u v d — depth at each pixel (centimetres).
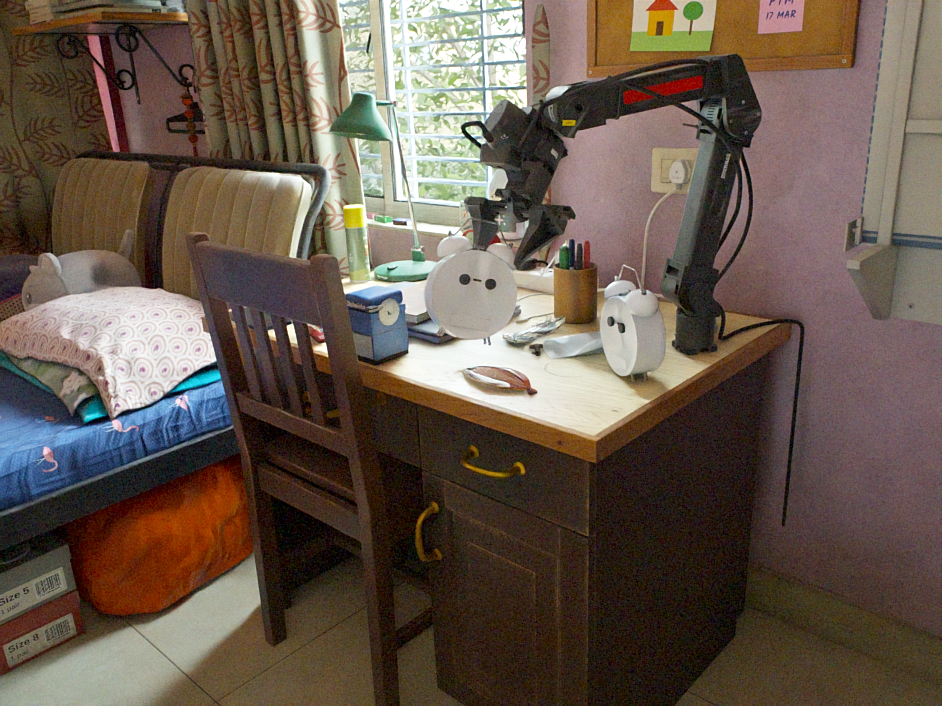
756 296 153.9
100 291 208.1
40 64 283.8
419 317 143.1
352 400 123.4
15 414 174.9
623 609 122.2
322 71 207.1
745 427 144.3
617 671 124.9
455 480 126.1
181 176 226.4
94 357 174.1
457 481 125.9
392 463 149.1
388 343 130.4
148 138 299.3
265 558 161.9
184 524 181.5
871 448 146.8
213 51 238.9
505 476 113.6
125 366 173.8
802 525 160.5
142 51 284.9
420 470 146.0
